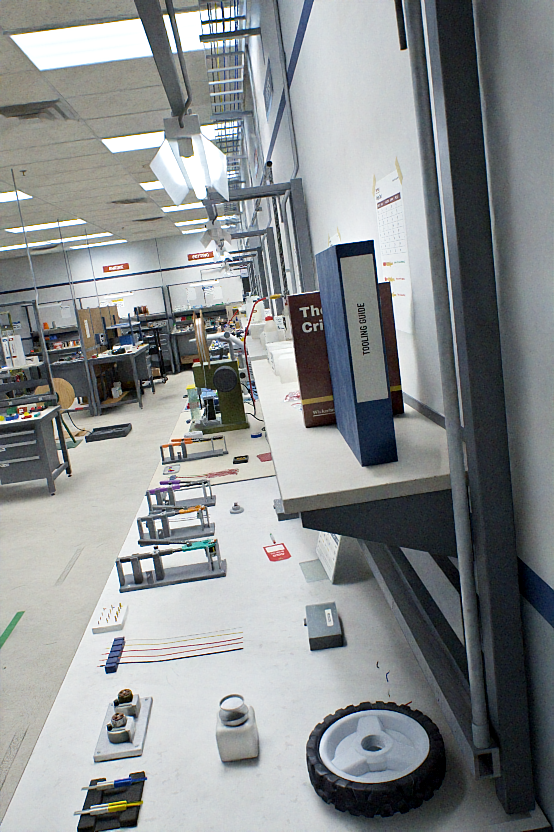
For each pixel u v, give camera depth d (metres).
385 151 1.209
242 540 2.014
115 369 12.647
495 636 0.841
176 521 2.271
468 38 0.715
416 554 1.099
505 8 0.660
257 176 5.190
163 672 1.356
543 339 0.689
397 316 1.300
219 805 0.980
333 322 1.014
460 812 0.906
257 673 1.306
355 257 0.876
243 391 4.637
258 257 6.038
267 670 1.311
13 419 6.321
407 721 1.025
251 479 2.665
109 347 12.447
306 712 1.166
